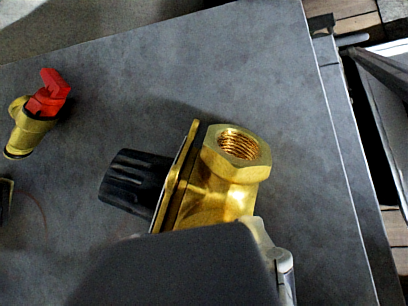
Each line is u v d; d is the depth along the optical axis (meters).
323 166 0.174
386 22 1.001
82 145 0.229
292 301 0.071
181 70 0.212
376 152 0.957
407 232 0.901
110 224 0.212
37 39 0.454
